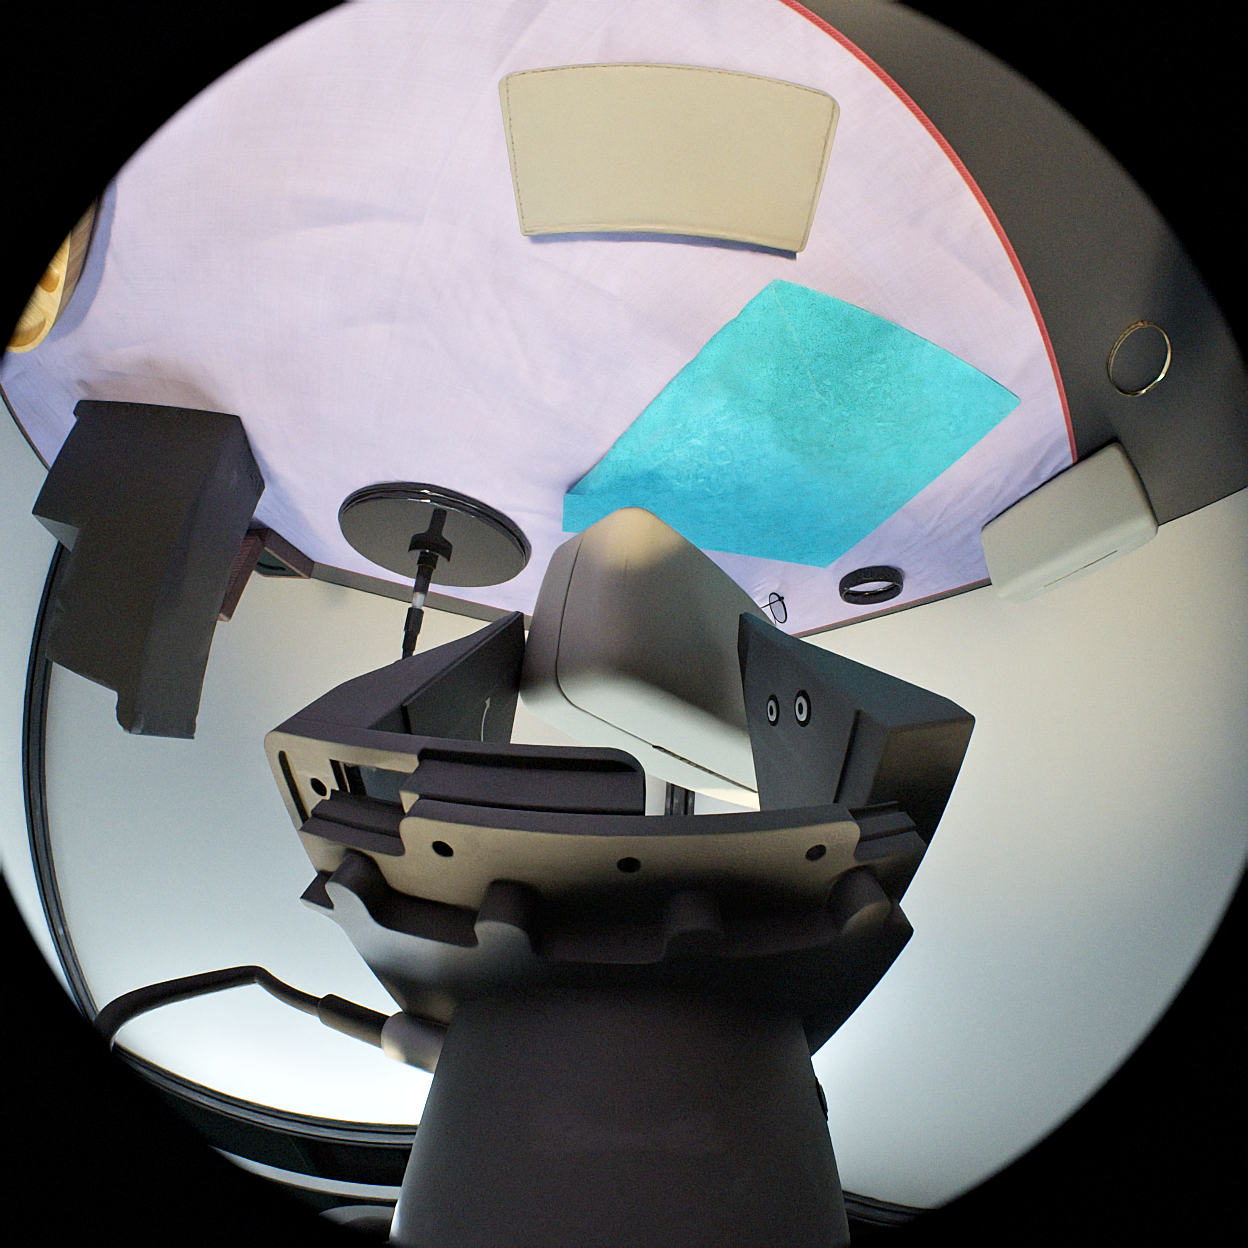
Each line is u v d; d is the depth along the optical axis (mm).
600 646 105
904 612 490
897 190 82
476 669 94
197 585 207
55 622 96
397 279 140
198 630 217
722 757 139
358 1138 197
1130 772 186
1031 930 218
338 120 52
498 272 145
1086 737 248
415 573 447
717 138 77
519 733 642
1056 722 285
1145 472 146
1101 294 66
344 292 140
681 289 153
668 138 79
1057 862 230
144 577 151
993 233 78
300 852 414
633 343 185
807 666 83
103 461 132
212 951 268
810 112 58
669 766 151
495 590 524
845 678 75
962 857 333
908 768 56
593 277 149
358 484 304
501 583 462
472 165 92
